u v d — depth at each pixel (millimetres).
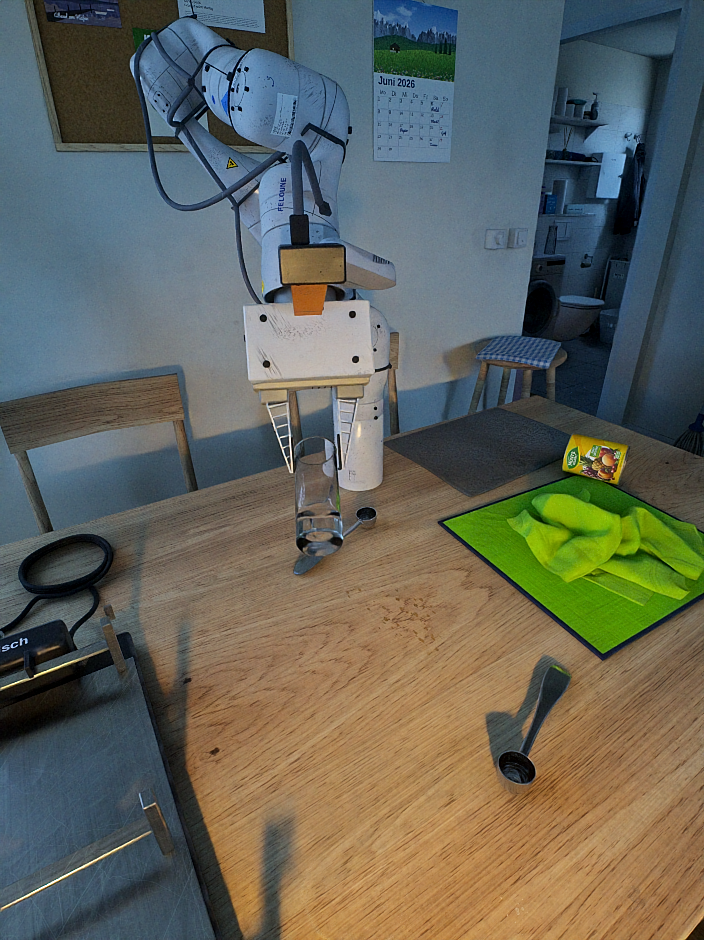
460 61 1476
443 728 505
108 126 1098
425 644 603
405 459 1032
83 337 1258
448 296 1821
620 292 4875
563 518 782
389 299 1694
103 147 1105
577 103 3806
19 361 1204
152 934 338
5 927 339
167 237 1266
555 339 4466
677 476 952
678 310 2490
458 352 1959
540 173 1811
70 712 496
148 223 1231
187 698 540
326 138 433
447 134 1547
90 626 635
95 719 489
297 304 391
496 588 688
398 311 1733
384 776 463
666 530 744
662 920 358
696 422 2385
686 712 512
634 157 4438
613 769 462
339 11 1252
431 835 417
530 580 695
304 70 407
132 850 386
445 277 1779
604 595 665
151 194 1208
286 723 513
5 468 1284
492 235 1767
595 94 3918
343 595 681
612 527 709
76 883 365
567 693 538
